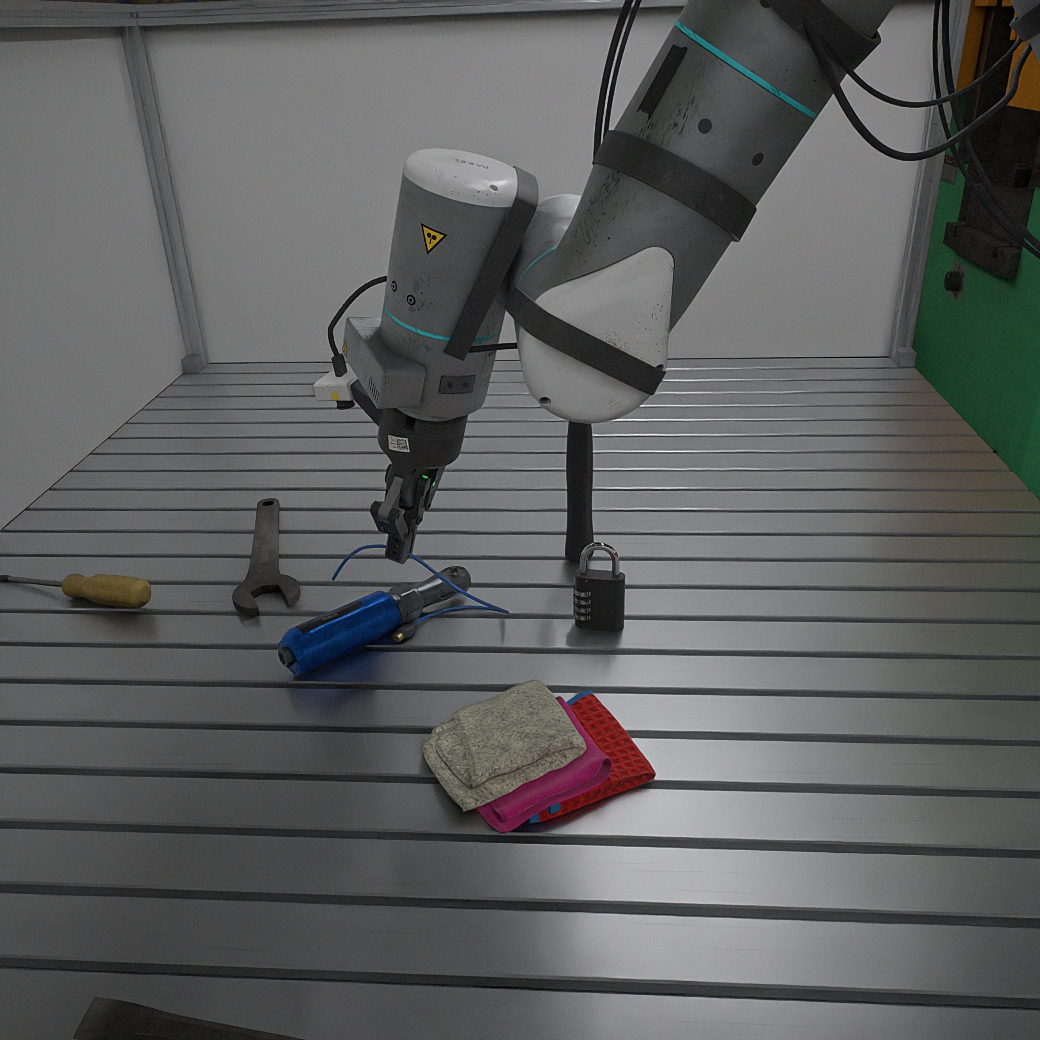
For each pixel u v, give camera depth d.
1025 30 0.591
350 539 1.124
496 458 1.321
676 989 0.596
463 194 0.658
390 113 1.526
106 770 0.786
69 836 0.718
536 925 0.634
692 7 0.542
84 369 1.368
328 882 0.671
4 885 0.682
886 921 0.639
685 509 1.168
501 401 1.522
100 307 1.413
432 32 1.466
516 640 0.928
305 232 1.625
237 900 0.674
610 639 0.925
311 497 1.229
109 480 1.297
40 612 1.011
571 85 1.488
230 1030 0.551
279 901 0.671
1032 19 0.579
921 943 0.612
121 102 1.474
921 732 0.791
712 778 0.751
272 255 1.648
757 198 0.584
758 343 1.664
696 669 0.878
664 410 1.464
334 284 1.665
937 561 1.043
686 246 0.581
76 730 0.828
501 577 1.035
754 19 0.514
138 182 1.530
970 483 1.204
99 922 0.647
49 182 1.278
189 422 1.486
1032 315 2.519
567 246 0.605
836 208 1.548
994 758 0.761
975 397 2.870
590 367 0.613
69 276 1.328
